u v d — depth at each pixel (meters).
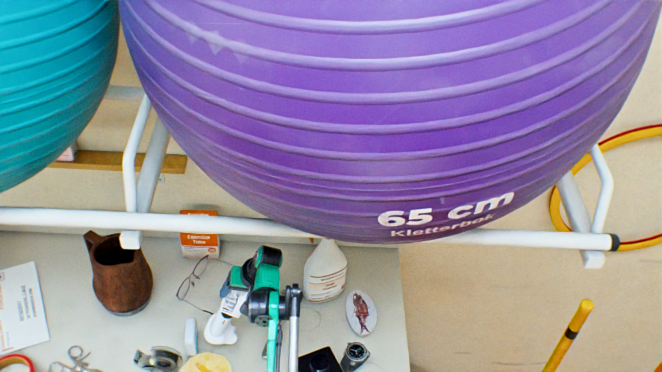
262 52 0.563
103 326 1.457
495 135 0.594
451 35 0.534
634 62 0.653
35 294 1.501
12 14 0.694
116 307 1.432
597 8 0.569
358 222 0.690
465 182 0.633
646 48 0.674
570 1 0.552
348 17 0.530
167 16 0.609
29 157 0.817
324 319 1.510
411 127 0.575
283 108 0.584
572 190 1.044
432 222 0.694
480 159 0.611
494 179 0.642
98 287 1.410
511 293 1.852
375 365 1.433
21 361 1.368
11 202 1.590
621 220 1.635
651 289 1.839
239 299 1.229
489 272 1.784
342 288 1.543
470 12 0.529
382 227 0.699
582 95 0.611
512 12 0.536
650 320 1.948
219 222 0.912
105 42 0.845
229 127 0.629
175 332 1.459
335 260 1.458
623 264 1.760
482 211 0.697
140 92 1.116
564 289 1.839
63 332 1.440
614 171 1.516
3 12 0.686
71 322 1.459
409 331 1.990
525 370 2.154
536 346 2.050
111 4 0.855
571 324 1.430
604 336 2.009
